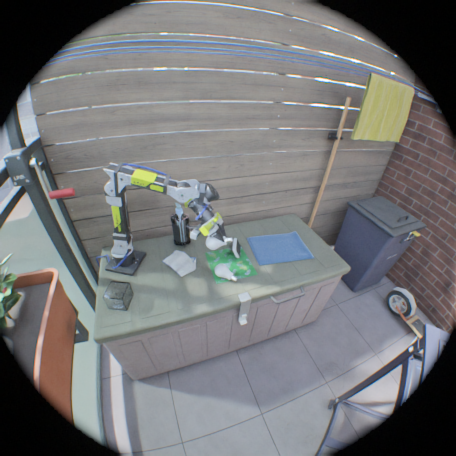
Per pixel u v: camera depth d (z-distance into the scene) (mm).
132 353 845
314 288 1046
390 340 1256
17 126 506
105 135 833
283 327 1223
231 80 868
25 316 356
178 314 801
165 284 908
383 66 1025
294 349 1225
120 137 860
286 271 996
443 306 1247
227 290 897
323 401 997
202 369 1120
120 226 827
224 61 814
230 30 747
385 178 1574
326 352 1209
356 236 1441
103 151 867
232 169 1130
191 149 995
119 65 704
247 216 1366
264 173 1213
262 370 1127
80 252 1106
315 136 1176
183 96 848
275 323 1134
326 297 1176
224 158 1077
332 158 1247
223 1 669
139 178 709
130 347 811
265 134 1072
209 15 692
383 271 1508
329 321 1375
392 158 1484
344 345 1242
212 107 912
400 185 1468
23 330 333
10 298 324
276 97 974
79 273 872
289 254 1082
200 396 1012
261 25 764
